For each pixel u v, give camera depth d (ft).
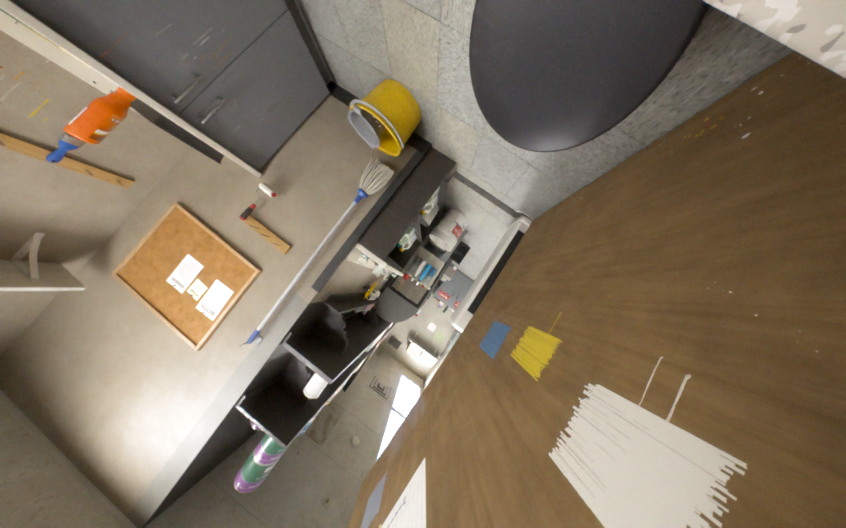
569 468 0.816
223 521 3.464
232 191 3.699
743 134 1.003
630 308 1.016
